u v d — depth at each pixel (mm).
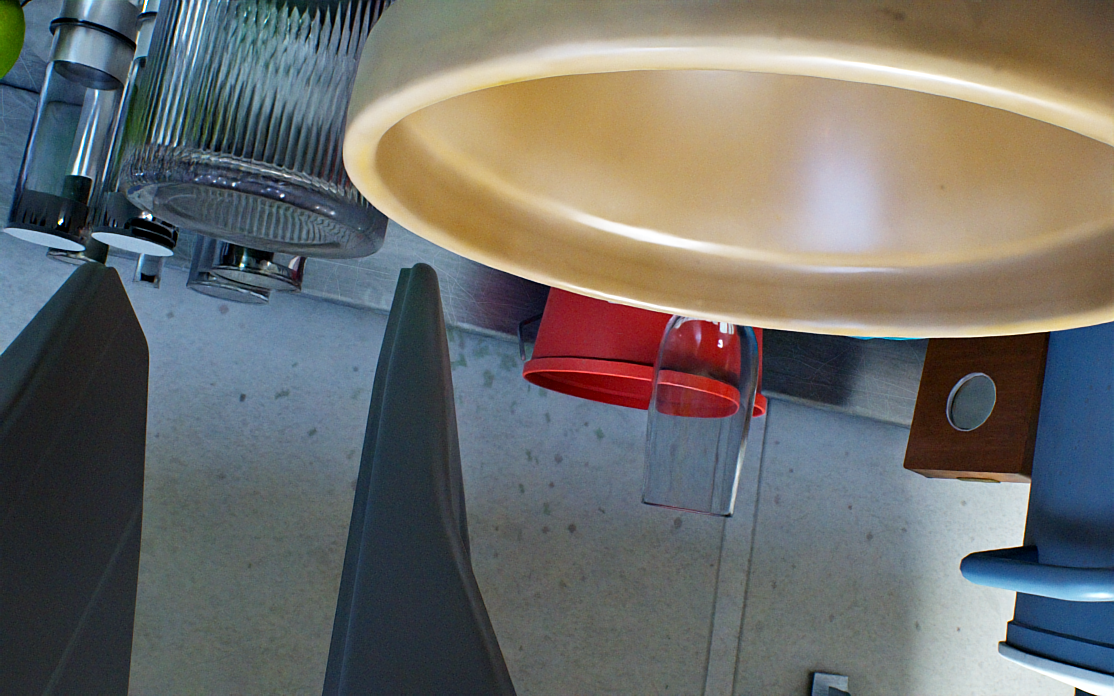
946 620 964
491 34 240
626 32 221
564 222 462
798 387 903
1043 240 392
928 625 957
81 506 90
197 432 750
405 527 71
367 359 799
